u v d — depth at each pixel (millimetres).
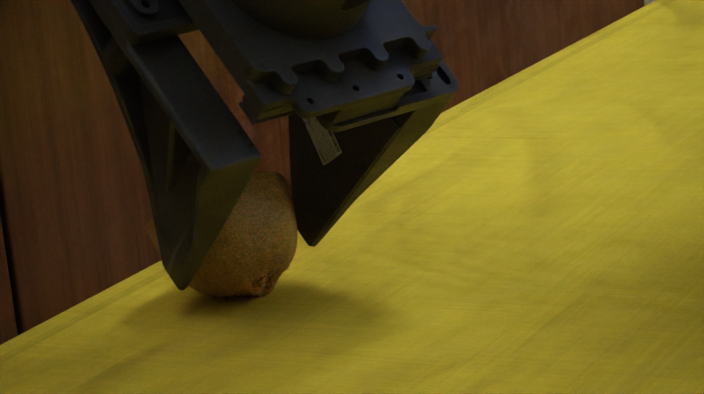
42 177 873
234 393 617
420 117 686
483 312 673
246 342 666
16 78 855
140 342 678
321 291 716
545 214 790
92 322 706
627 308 661
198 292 730
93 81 907
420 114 684
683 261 708
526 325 654
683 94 988
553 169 862
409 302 692
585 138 914
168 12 651
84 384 640
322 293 713
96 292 912
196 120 632
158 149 674
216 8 633
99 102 911
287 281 733
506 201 816
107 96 917
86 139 903
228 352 657
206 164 624
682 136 899
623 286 686
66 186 889
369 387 610
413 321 671
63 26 885
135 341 679
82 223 901
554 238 754
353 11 642
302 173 723
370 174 703
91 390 633
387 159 700
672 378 591
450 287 705
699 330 632
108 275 921
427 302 690
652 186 816
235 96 1022
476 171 872
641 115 950
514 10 1358
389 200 837
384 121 688
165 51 646
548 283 698
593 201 802
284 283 731
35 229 869
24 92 860
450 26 1263
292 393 612
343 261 752
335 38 648
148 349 669
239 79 630
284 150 1070
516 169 868
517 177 854
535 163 876
